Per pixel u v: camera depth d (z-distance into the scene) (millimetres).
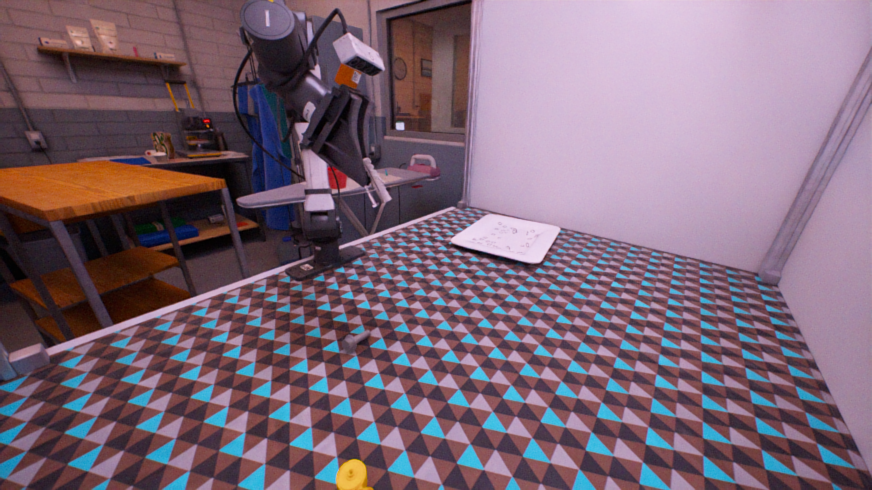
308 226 681
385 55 2288
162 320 555
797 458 352
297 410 394
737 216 776
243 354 483
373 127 2571
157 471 324
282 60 367
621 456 350
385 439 362
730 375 465
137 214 2744
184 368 454
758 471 338
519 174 1115
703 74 740
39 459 333
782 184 711
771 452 358
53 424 370
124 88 2485
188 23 2684
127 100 2517
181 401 403
